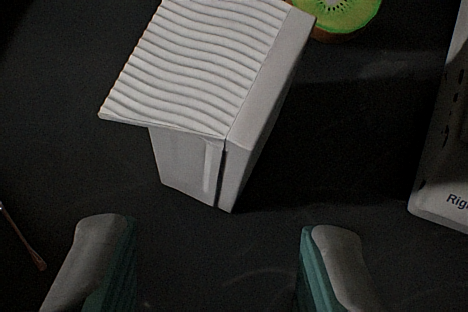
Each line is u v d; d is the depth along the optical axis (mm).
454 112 320
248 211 347
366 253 346
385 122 365
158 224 342
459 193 325
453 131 316
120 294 126
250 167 280
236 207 347
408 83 373
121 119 229
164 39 238
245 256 341
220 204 333
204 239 342
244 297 335
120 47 366
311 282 129
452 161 318
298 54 228
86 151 349
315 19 232
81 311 107
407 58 377
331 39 348
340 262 127
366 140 362
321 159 357
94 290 113
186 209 345
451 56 358
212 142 231
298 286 144
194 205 346
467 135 308
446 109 332
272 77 225
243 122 220
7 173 343
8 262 331
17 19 366
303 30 230
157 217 343
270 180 352
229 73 229
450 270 346
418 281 344
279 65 226
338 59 373
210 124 224
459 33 357
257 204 348
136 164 349
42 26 366
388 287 342
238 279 338
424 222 352
